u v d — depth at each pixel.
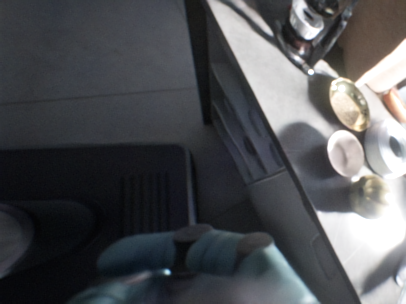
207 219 0.858
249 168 0.723
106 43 0.800
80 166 0.502
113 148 0.552
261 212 0.805
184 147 0.669
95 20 0.797
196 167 0.887
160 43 0.936
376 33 0.381
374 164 0.405
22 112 0.612
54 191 0.464
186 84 0.961
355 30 0.433
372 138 0.405
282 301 0.081
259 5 0.337
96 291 0.102
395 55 0.366
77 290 0.446
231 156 0.908
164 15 0.986
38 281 0.417
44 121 0.636
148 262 0.107
